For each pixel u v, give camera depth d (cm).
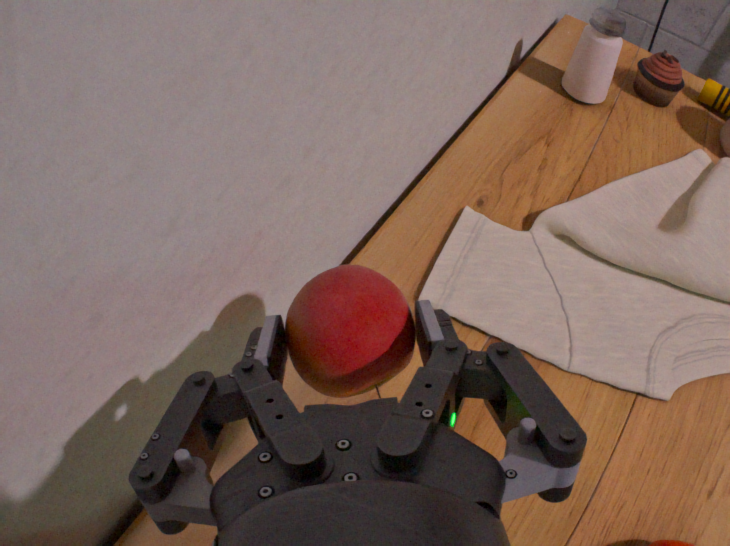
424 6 26.6
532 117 45.5
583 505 26.5
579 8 71.8
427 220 38.6
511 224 38.3
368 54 24.6
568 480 11.8
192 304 23.1
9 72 9.5
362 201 35.1
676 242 32.6
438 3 27.8
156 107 14.8
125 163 14.9
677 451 27.7
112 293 17.6
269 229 25.9
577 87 45.3
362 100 26.9
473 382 16.4
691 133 45.1
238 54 16.7
